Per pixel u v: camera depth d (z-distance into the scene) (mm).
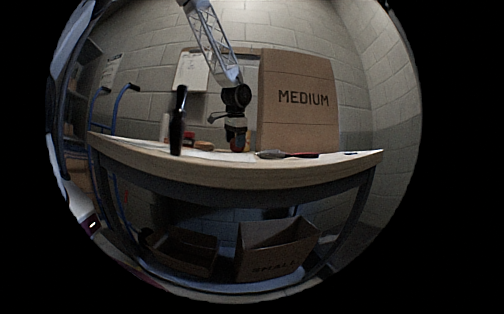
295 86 536
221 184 223
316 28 1033
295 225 534
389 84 540
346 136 839
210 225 744
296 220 542
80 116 913
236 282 230
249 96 586
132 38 1058
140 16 1137
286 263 275
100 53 986
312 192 236
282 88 538
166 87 930
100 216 413
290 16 1055
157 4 1163
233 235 723
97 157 246
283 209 759
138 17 1137
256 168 227
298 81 540
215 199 241
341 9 1015
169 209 720
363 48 872
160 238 452
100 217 397
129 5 1274
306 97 525
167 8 1121
